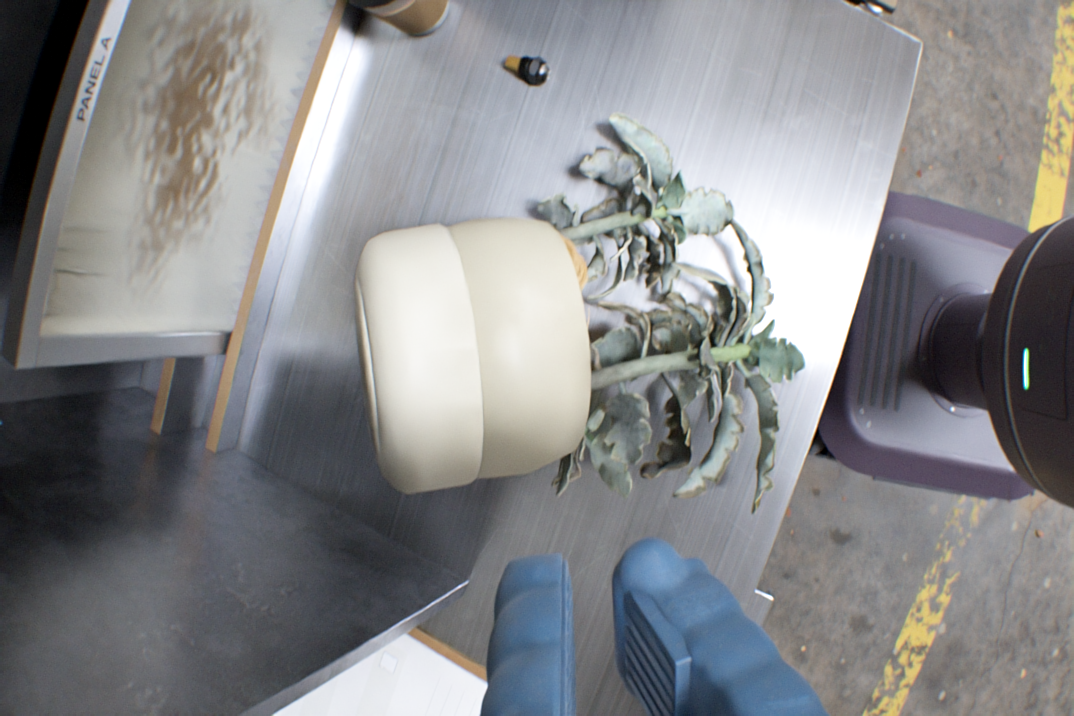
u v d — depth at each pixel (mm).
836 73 492
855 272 498
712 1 507
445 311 395
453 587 544
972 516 1305
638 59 521
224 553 438
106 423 517
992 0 1227
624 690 547
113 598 335
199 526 453
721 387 471
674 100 517
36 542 333
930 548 1328
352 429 579
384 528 578
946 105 1273
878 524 1349
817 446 1260
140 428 543
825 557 1373
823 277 503
